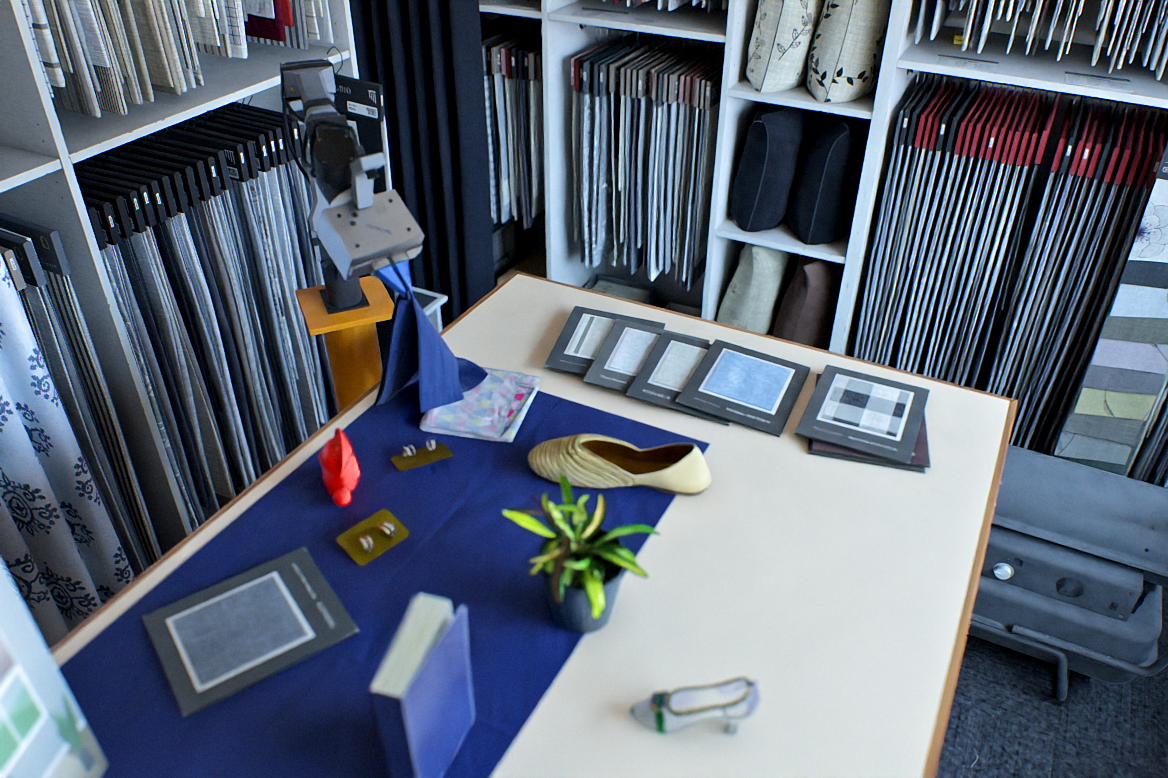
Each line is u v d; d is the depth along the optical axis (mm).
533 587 1097
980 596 1966
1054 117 2532
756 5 2503
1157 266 2167
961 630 1046
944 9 2304
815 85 2404
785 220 2781
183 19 1880
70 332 1864
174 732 927
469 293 3085
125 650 1012
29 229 1739
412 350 1355
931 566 1129
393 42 2704
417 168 2974
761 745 923
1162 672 2077
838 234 2617
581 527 1042
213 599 1069
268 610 1055
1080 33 2396
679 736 932
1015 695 2029
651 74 2610
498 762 905
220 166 2057
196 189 2015
